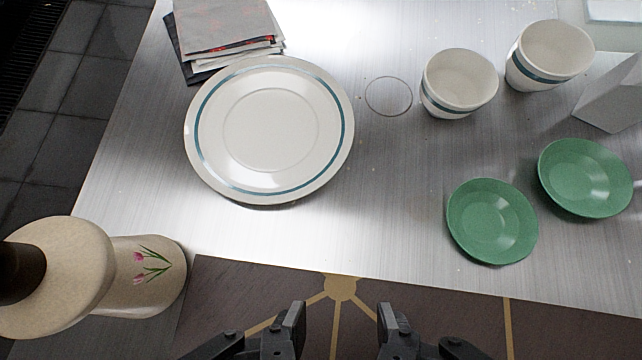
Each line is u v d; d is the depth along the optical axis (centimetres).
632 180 32.2
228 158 32.5
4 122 125.0
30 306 16.1
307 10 39.9
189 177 32.5
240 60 35.2
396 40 38.2
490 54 37.5
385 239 30.3
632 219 30.9
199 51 35.6
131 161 33.1
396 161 33.0
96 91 129.7
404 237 30.4
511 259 27.8
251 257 29.8
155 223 30.9
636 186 32.0
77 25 141.0
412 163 32.9
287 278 29.1
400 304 28.3
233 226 30.8
